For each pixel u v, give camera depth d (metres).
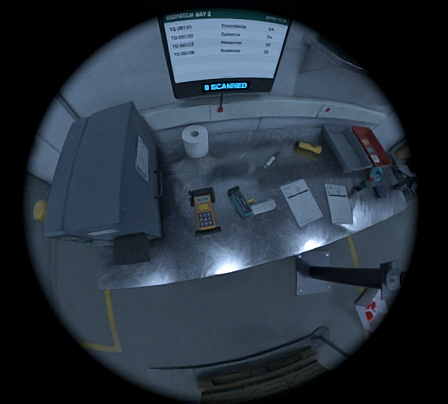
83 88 0.374
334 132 0.836
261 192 0.671
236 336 1.194
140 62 0.376
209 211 0.591
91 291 1.246
